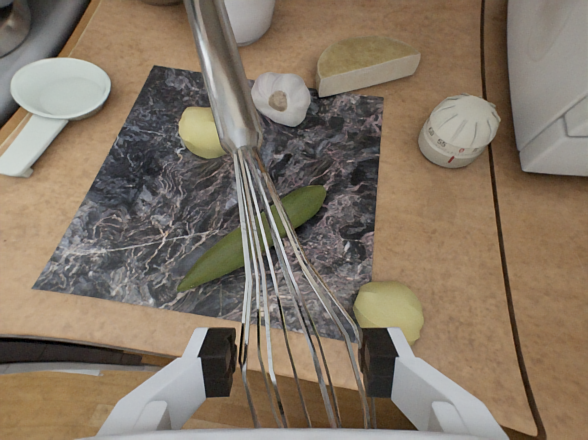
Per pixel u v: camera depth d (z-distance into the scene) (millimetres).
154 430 80
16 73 392
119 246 321
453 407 84
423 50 460
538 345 290
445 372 278
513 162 377
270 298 301
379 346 107
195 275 285
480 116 329
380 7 501
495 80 434
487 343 289
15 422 1044
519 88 386
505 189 361
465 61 451
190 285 287
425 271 317
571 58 329
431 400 93
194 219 336
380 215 344
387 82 432
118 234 327
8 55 438
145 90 415
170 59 444
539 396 274
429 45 465
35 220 334
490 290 310
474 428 80
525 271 319
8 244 323
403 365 100
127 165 364
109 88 392
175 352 282
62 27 462
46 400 1061
